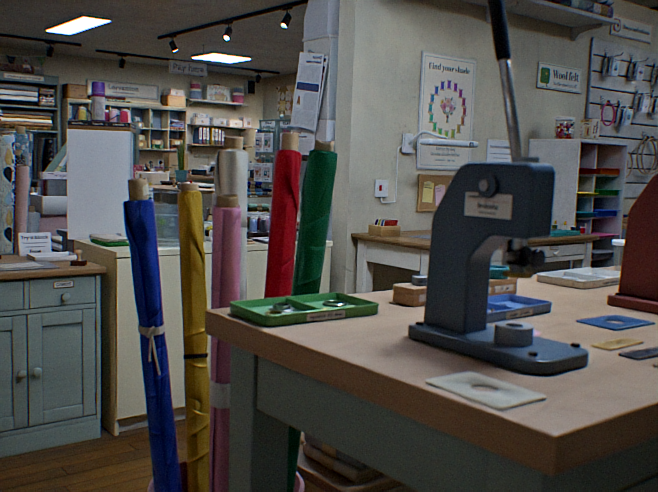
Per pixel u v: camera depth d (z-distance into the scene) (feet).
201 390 5.031
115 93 35.317
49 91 32.620
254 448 3.751
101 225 10.915
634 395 2.618
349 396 3.137
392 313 3.917
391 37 11.977
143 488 8.411
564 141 13.815
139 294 4.385
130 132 10.841
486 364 2.963
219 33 26.653
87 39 29.091
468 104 13.237
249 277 10.915
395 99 12.186
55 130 33.124
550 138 14.868
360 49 11.612
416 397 2.650
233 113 39.446
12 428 9.146
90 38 28.815
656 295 4.241
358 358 2.988
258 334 3.457
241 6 21.830
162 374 4.491
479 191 3.093
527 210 2.932
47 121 32.702
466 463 2.636
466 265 3.197
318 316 3.645
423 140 11.339
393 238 11.270
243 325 3.558
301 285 4.443
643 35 16.441
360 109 11.753
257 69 36.758
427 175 12.781
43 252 10.453
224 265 4.040
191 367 5.026
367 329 3.518
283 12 22.499
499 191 3.036
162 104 36.151
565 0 13.598
